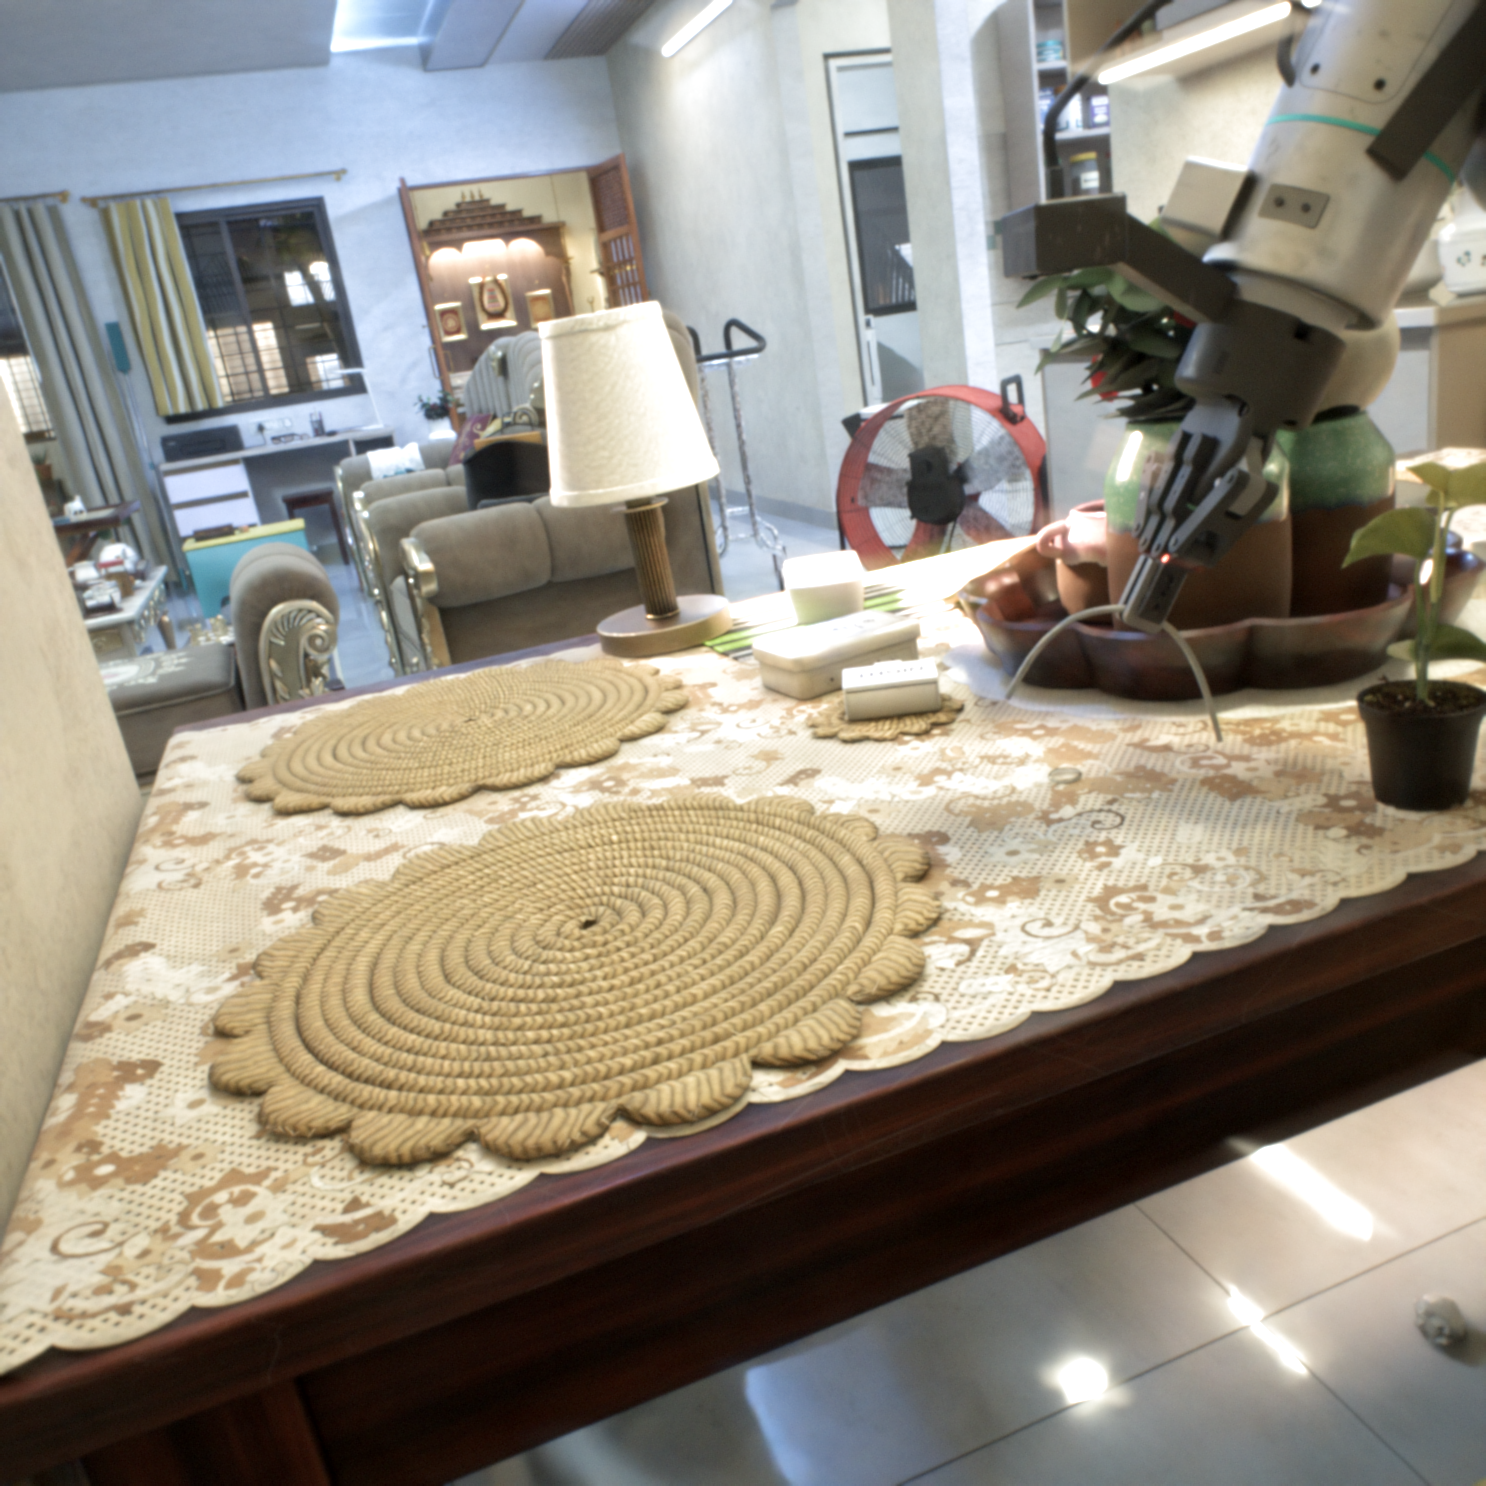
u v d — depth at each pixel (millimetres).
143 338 7186
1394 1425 1149
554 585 3281
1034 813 693
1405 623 829
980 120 4660
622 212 7681
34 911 686
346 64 7347
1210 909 563
